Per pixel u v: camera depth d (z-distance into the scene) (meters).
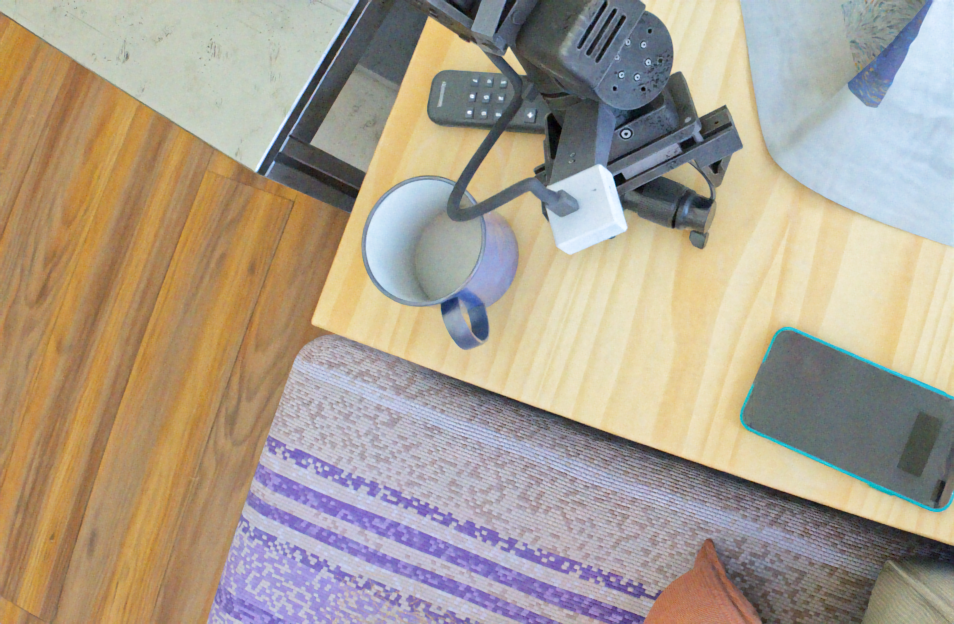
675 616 0.732
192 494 1.349
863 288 0.748
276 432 0.912
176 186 1.442
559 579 0.856
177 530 1.340
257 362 1.381
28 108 1.487
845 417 0.719
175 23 0.882
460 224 0.774
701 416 0.737
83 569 1.337
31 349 1.407
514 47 0.603
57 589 1.333
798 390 0.725
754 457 0.729
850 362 0.727
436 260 0.769
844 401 0.721
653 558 0.858
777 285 0.752
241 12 0.879
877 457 0.712
